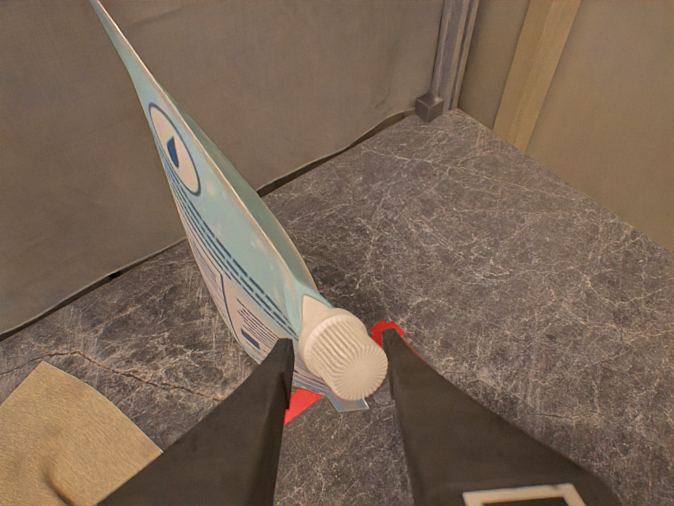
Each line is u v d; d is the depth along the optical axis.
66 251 0.688
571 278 0.755
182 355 0.686
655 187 1.265
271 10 0.655
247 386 0.133
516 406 0.641
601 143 1.318
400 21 0.826
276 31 0.680
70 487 0.588
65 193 0.631
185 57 0.616
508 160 0.904
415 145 0.929
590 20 1.173
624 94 1.202
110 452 0.611
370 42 0.803
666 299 0.732
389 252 0.786
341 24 0.734
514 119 1.383
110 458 0.606
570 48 1.247
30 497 0.574
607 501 0.081
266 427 0.115
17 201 0.598
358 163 0.902
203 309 0.728
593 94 1.264
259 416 0.118
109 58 0.553
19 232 0.624
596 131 1.311
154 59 0.591
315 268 0.769
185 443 0.109
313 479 0.592
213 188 0.171
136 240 0.748
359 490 0.585
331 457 0.606
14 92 0.520
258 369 0.144
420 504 0.095
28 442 0.617
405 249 0.789
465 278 0.756
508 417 0.633
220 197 0.170
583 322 0.711
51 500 0.562
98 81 0.560
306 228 0.815
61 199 0.633
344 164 0.901
